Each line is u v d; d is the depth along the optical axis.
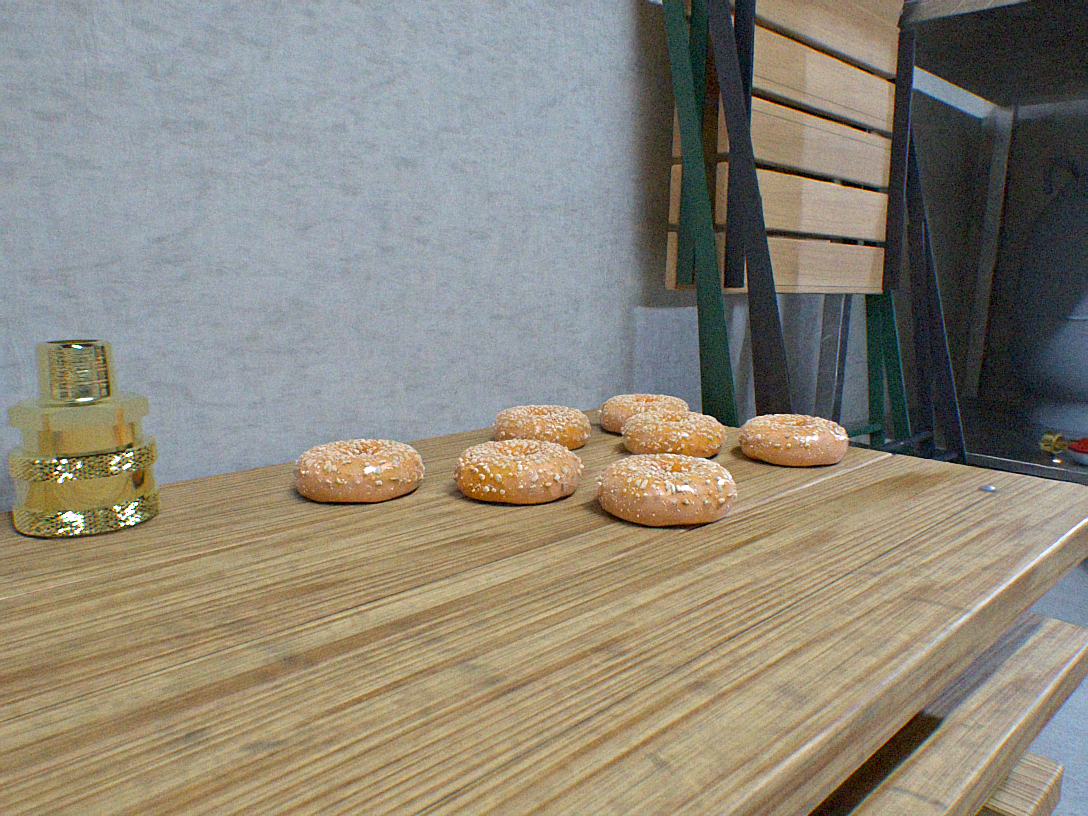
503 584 0.411
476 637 0.353
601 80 0.886
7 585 0.409
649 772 0.259
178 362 0.612
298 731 0.281
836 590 0.405
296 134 0.654
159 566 0.435
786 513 0.531
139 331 0.590
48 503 0.475
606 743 0.275
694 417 0.704
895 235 1.096
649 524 0.500
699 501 0.495
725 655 0.337
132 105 0.568
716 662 0.331
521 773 0.258
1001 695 0.507
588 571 0.429
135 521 0.500
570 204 0.877
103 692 0.307
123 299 0.580
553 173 0.854
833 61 0.959
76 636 0.353
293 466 0.652
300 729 0.282
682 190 0.881
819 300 1.287
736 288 0.870
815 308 1.282
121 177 0.569
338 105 0.676
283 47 0.637
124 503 0.493
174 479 0.622
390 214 0.724
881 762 0.433
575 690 0.309
